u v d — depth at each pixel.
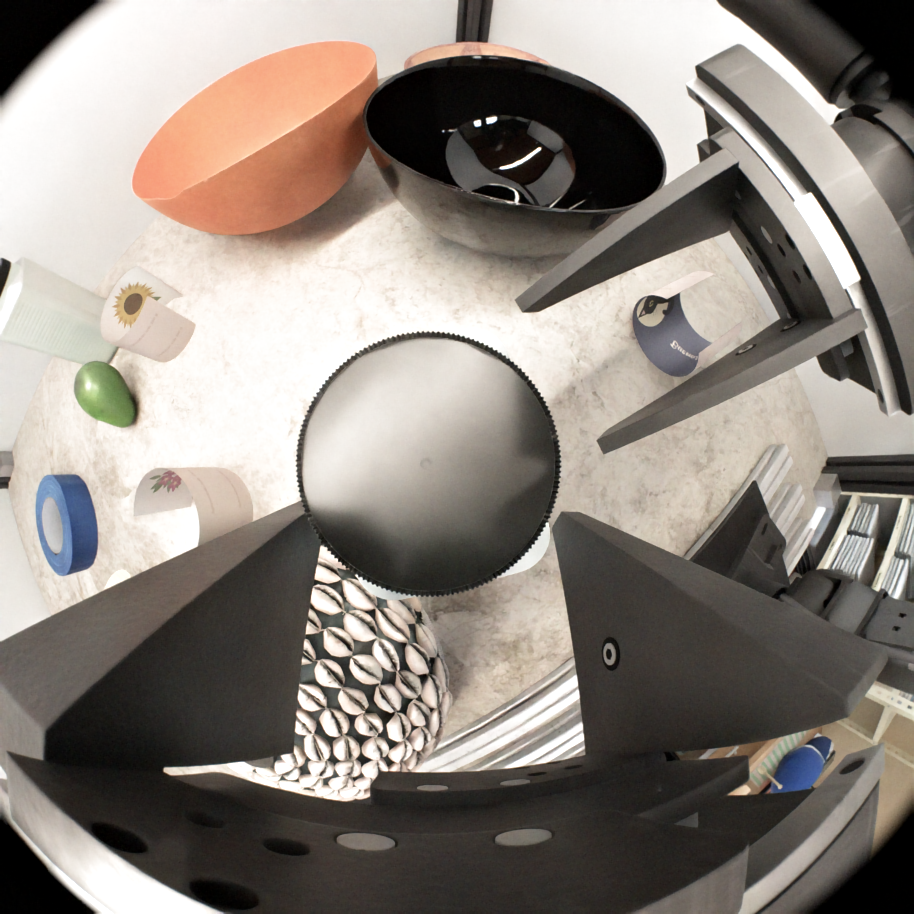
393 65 0.296
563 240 0.206
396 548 0.080
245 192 0.175
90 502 0.282
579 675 0.078
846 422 0.268
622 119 0.192
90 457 0.288
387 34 0.226
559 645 0.306
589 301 0.314
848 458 0.280
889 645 0.062
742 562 0.269
